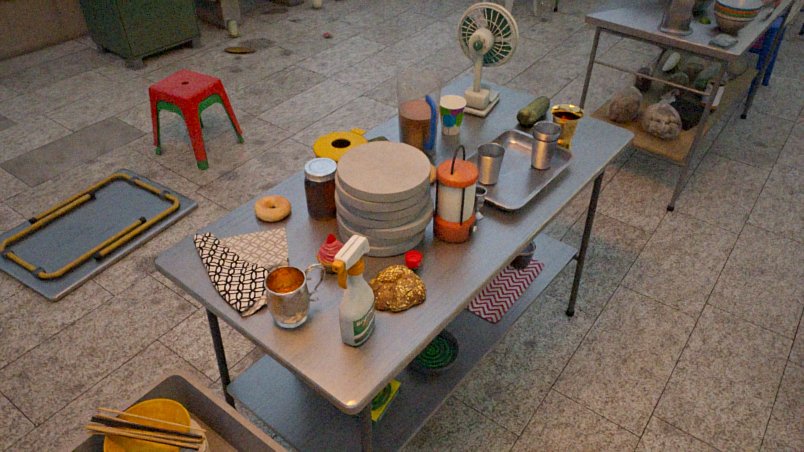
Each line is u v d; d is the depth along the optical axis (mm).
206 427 1321
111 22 3551
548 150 1533
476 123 1762
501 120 1778
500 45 1683
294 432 1497
